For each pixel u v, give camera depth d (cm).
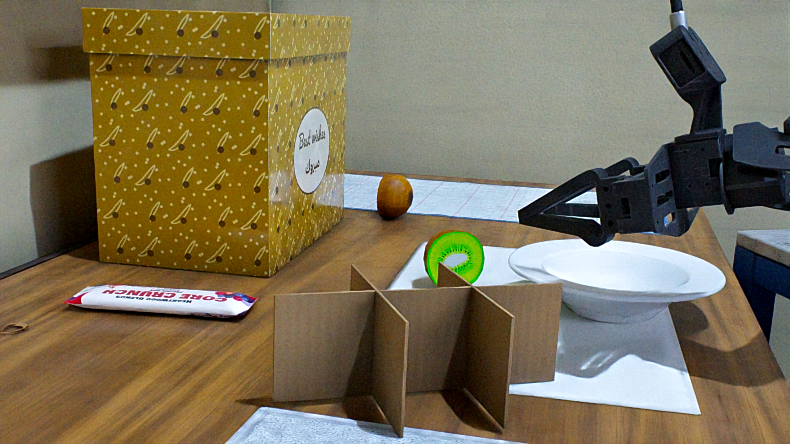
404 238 97.0
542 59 134.6
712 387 59.0
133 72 79.1
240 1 131.4
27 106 85.2
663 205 57.7
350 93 143.3
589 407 55.3
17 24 82.8
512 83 136.5
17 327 66.3
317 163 93.1
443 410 54.3
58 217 91.6
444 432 51.4
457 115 139.7
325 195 97.1
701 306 76.2
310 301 52.8
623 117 133.5
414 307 54.9
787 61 126.2
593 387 58.2
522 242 96.7
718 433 52.3
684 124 131.5
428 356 55.9
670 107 131.5
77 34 92.2
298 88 84.8
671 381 59.6
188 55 77.3
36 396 54.6
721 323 71.9
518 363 57.9
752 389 58.9
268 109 77.2
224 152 78.9
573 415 54.1
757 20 126.0
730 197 59.1
